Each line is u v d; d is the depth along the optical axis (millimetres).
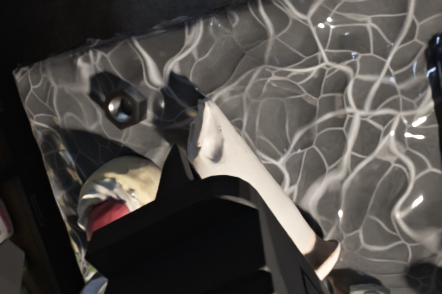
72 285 1713
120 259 66
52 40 1402
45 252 1537
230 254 56
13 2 1404
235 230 59
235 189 60
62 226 1635
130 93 324
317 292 69
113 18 1313
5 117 1447
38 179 1600
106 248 65
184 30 312
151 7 1265
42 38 1411
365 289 315
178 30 314
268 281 51
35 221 1507
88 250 67
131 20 1297
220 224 62
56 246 1676
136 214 67
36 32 1412
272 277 51
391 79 279
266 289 50
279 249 60
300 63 293
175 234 63
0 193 1517
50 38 1402
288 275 58
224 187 60
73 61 348
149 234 63
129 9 1288
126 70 336
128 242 64
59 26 1379
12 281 162
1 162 1472
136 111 324
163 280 60
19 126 1552
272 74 302
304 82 297
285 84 301
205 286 54
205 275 56
